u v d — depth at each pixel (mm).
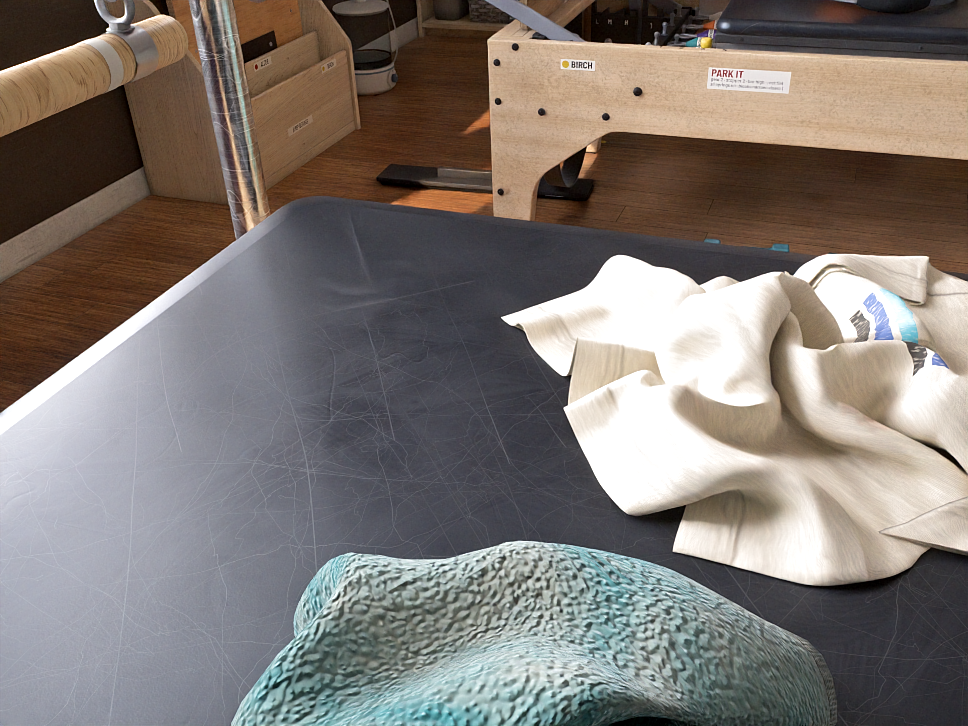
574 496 411
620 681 227
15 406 489
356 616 246
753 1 1844
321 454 443
